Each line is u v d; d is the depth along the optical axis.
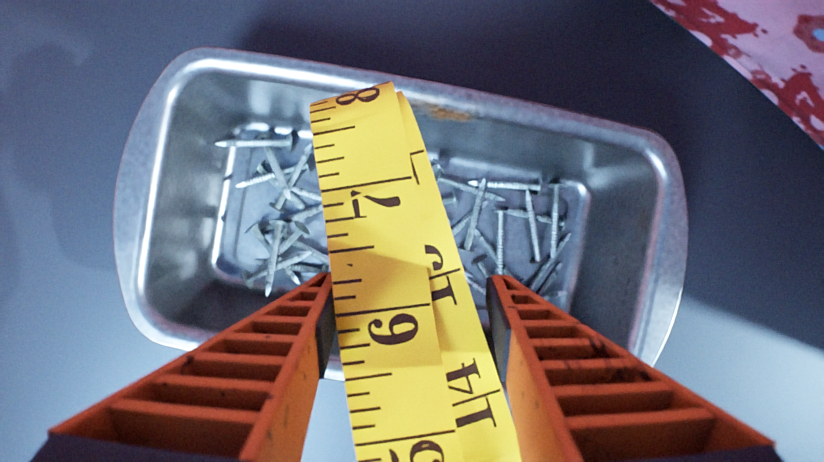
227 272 0.291
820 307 0.302
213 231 0.286
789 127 0.296
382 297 0.109
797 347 0.303
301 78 0.225
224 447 0.067
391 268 0.110
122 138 0.286
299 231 0.273
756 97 0.294
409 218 0.112
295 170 0.278
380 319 0.107
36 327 0.290
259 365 0.081
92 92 0.285
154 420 0.066
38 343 0.290
